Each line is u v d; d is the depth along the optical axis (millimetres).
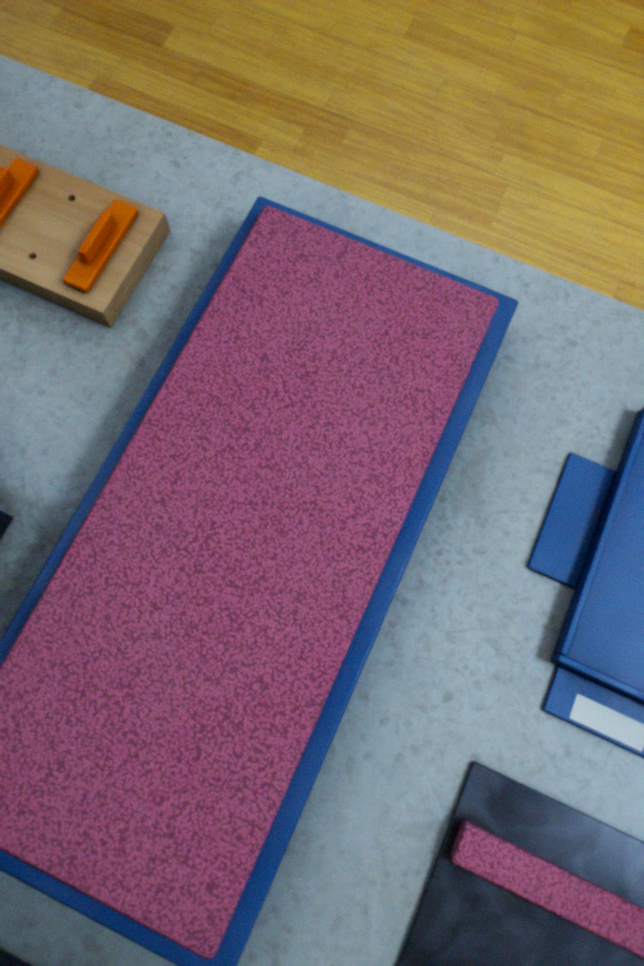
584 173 1428
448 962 285
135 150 400
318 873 296
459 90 1483
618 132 1459
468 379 330
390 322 327
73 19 1519
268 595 290
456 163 1429
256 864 270
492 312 331
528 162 1433
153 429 310
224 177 395
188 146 401
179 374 317
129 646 283
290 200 392
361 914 292
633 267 1367
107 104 409
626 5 1560
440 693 317
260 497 302
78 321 368
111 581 290
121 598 288
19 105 407
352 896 293
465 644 324
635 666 319
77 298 354
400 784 306
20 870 268
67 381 358
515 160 1434
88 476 344
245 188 394
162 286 375
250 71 1487
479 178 1420
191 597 289
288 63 1495
